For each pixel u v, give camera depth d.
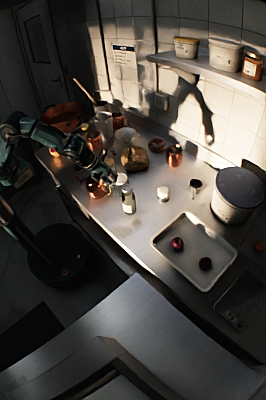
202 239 0.858
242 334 0.592
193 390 0.486
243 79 0.521
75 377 0.364
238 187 0.803
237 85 0.518
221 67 0.559
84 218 1.780
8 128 0.567
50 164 1.240
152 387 0.343
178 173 1.104
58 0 1.009
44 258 1.304
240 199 0.766
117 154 1.234
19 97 2.547
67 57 1.496
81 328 0.674
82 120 1.783
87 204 1.026
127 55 1.049
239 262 0.776
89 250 1.633
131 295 0.747
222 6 0.479
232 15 0.484
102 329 0.670
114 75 1.262
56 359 0.592
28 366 0.562
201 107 0.950
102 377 0.391
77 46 1.300
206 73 0.573
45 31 1.435
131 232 0.914
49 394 0.326
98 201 1.032
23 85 2.470
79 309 1.493
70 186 1.110
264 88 0.484
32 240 1.142
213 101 0.867
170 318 0.678
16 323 1.398
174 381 0.521
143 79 1.107
